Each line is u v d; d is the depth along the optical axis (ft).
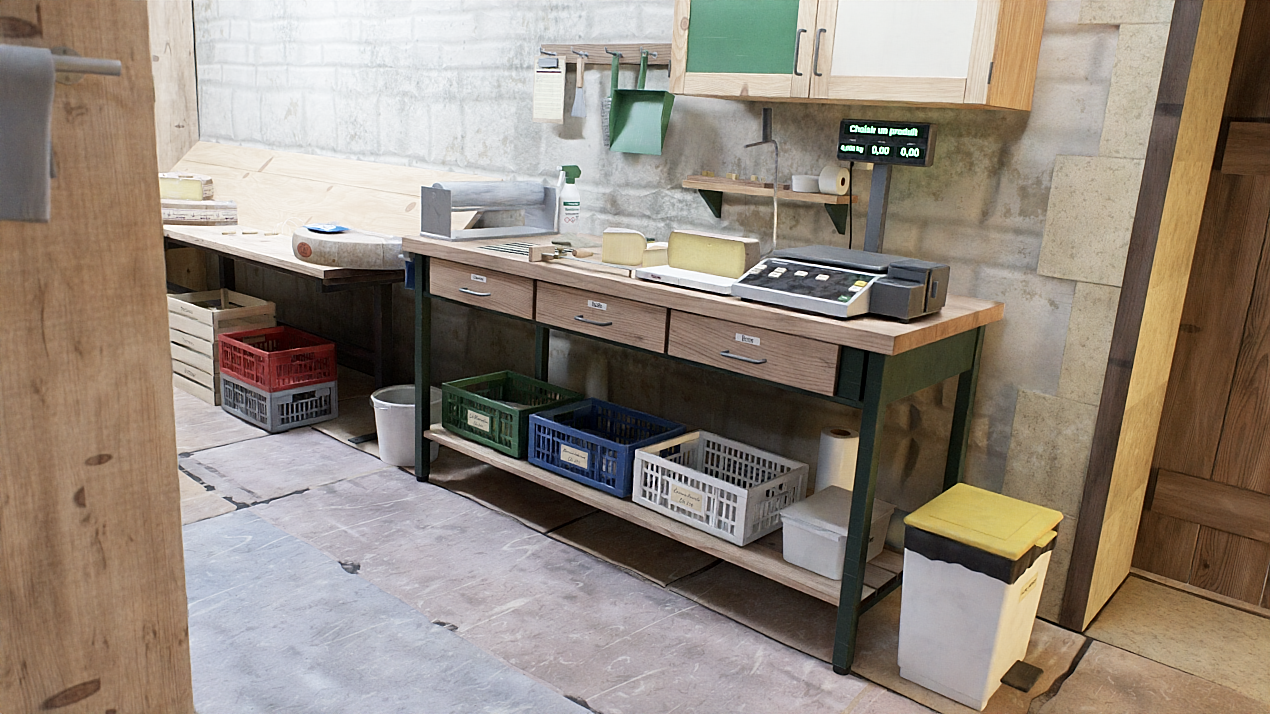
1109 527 8.355
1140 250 7.582
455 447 10.342
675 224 10.640
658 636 7.877
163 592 4.318
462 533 9.580
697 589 8.715
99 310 3.862
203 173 16.484
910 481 9.240
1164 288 8.088
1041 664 7.800
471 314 13.249
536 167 11.959
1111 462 7.967
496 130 12.346
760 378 7.558
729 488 8.138
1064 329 8.100
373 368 15.001
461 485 10.805
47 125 3.317
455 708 6.771
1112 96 7.552
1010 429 8.520
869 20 7.746
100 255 3.823
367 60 13.933
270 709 6.638
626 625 8.019
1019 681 7.165
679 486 8.536
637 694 7.062
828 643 7.927
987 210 8.377
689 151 10.371
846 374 7.048
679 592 8.651
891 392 7.082
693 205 10.444
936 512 7.210
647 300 8.057
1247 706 7.378
